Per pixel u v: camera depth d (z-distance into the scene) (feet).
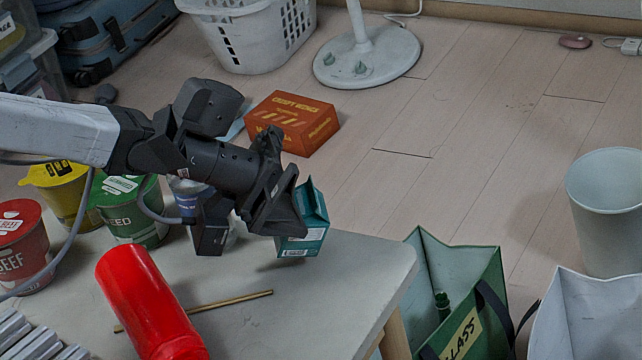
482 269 6.829
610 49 10.249
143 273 4.379
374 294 4.534
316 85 10.339
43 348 4.388
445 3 11.056
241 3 11.942
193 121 4.170
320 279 4.654
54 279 4.867
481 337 6.550
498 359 6.852
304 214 4.509
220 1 10.970
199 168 4.215
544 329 6.374
